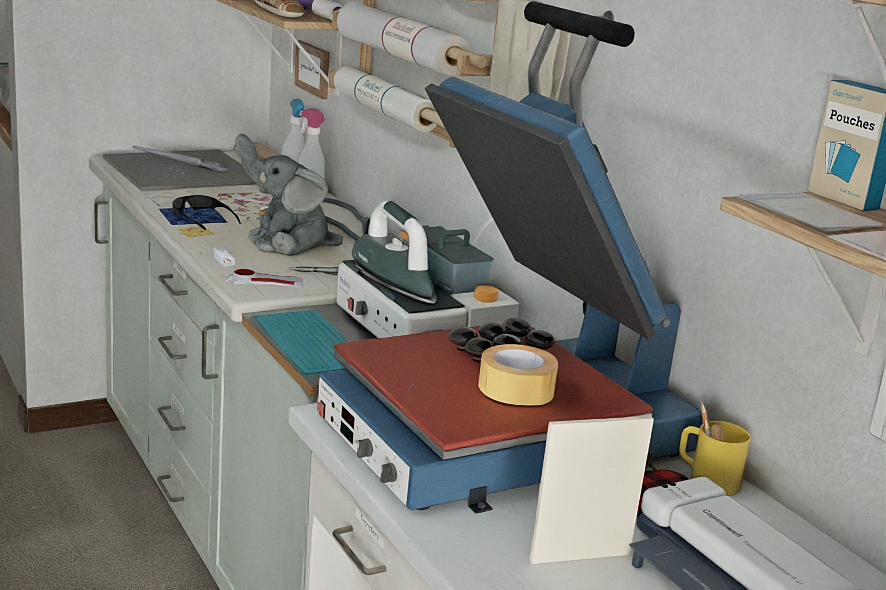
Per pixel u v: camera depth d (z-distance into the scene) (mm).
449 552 1563
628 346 2090
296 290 2407
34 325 3403
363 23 2646
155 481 3311
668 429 1842
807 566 1479
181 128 3416
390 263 2214
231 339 2465
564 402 1761
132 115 3329
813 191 1609
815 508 1731
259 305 2330
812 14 1647
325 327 2272
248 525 2483
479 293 2203
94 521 3086
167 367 2910
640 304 1684
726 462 1760
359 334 2265
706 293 1896
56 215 3321
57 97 3206
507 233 1954
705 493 1640
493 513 1671
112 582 2838
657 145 1968
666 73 1931
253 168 2560
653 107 1968
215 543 2689
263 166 2566
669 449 1861
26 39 3112
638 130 2008
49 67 3167
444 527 1622
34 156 3231
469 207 2538
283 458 2255
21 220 3276
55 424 3534
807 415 1727
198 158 3223
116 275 3318
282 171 2570
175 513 2975
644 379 1907
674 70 1913
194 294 2649
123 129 3330
